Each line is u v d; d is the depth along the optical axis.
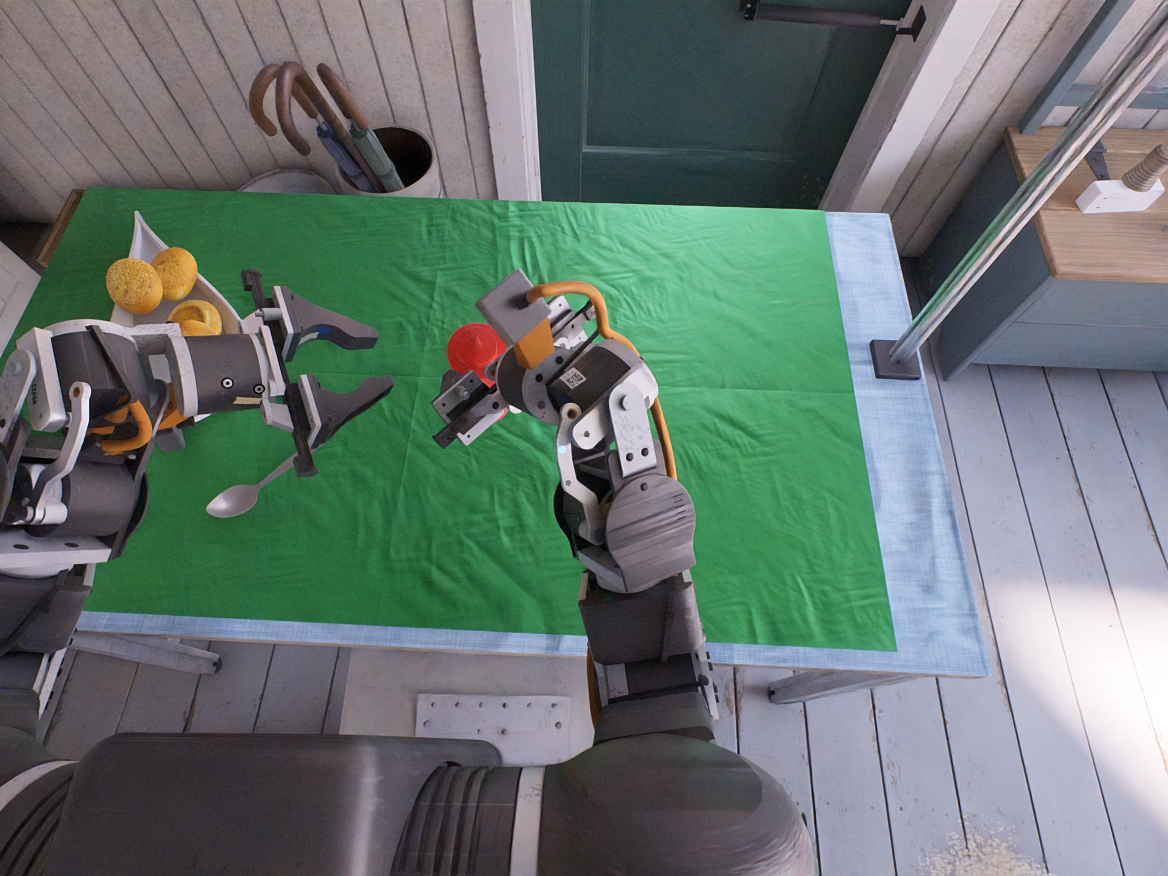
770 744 1.331
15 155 1.732
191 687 1.386
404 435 0.847
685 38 1.491
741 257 0.975
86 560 0.433
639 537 0.395
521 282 0.409
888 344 0.891
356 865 0.196
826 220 1.007
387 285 0.956
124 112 1.589
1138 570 1.483
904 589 0.756
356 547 0.782
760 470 0.822
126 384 0.396
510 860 0.221
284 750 0.209
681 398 0.869
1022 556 1.499
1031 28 1.290
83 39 1.424
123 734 0.216
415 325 0.924
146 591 0.760
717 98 1.622
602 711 0.369
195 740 0.213
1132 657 1.403
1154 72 0.500
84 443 0.414
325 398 0.479
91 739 1.343
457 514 0.799
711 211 1.016
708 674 0.435
